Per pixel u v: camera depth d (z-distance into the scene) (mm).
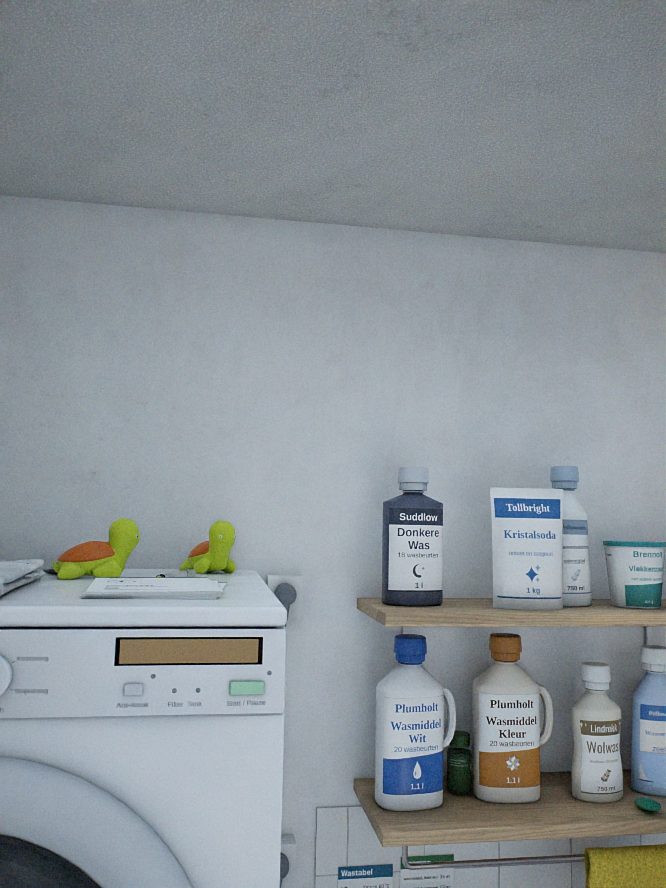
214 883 706
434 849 1393
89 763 700
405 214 1450
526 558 1285
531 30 907
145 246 1437
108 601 764
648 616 1256
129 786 703
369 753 1400
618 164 1234
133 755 707
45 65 998
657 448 1567
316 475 1442
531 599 1273
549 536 1299
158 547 1378
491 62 971
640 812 1250
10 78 1029
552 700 1469
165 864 673
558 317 1563
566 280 1576
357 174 1289
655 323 1599
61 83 1038
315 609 1413
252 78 1017
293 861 1316
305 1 865
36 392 1373
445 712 1432
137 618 719
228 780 718
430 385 1500
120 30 923
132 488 1382
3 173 1313
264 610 740
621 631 1509
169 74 1012
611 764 1300
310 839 1365
